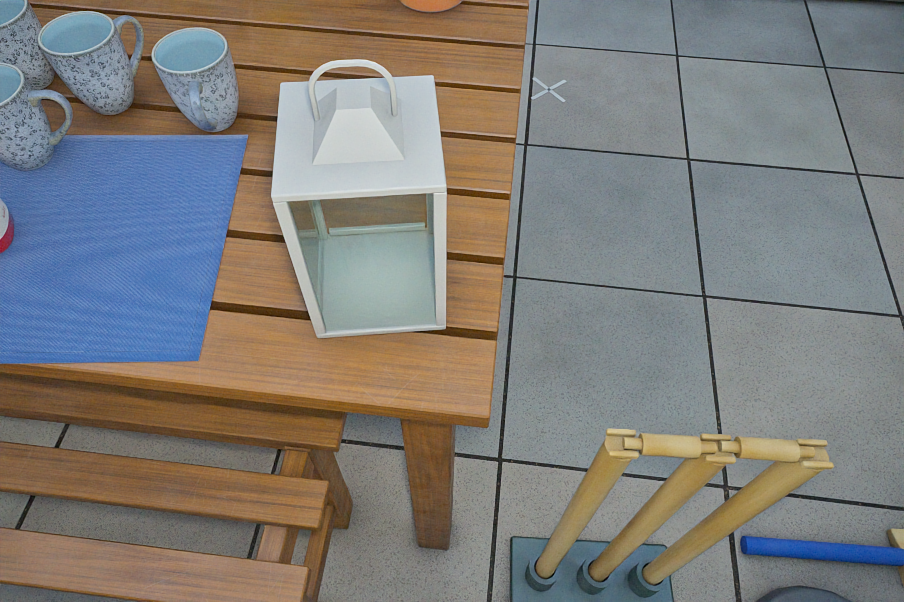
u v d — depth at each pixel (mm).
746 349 1495
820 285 1597
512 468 1336
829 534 1269
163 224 727
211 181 764
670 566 1027
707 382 1447
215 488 857
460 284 687
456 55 900
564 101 1962
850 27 2179
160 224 727
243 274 692
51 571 800
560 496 1305
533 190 1763
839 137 1886
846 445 1370
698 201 1746
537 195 1753
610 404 1416
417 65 887
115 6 956
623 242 1666
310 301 592
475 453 1352
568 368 1464
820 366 1473
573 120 1918
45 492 854
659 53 2098
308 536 1258
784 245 1665
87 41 802
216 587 791
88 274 688
